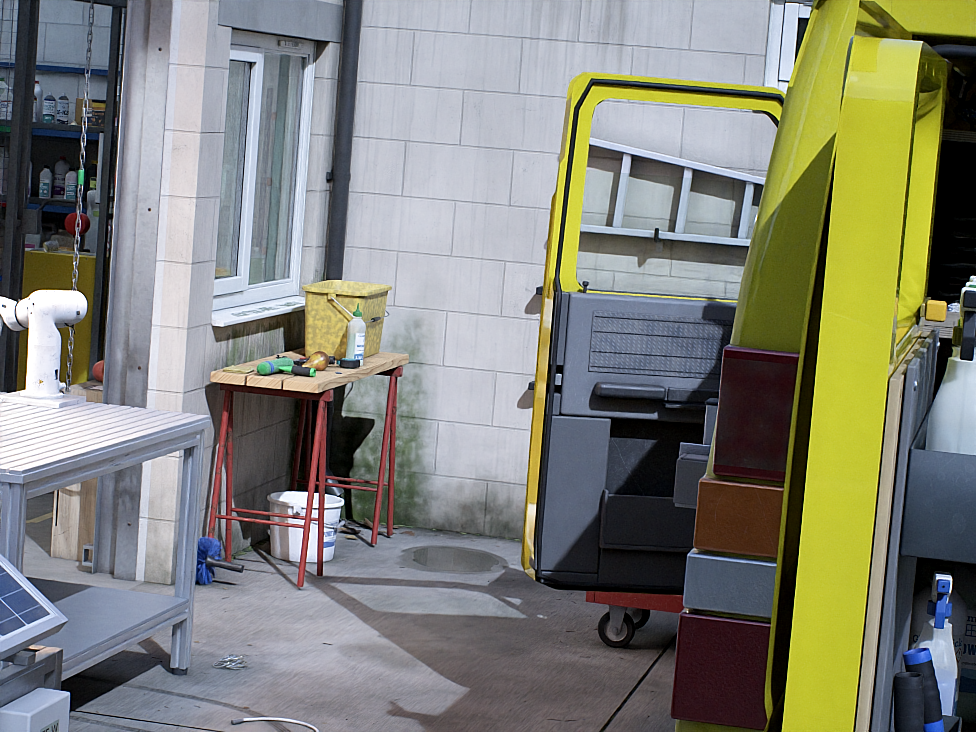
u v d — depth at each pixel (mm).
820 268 2432
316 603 8408
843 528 2396
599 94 6757
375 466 10077
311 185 9776
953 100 5325
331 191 9939
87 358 11964
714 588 3192
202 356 8595
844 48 3128
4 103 13692
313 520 8788
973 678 3693
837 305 2378
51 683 4860
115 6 11698
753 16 9574
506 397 9929
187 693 7022
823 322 2383
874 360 2375
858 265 2371
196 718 6753
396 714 6976
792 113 3159
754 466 3165
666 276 9739
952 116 5523
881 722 2492
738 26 9591
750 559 3183
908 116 2348
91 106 13798
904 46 2380
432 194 9925
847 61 2371
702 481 3184
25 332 12026
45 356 7140
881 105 2353
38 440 6443
